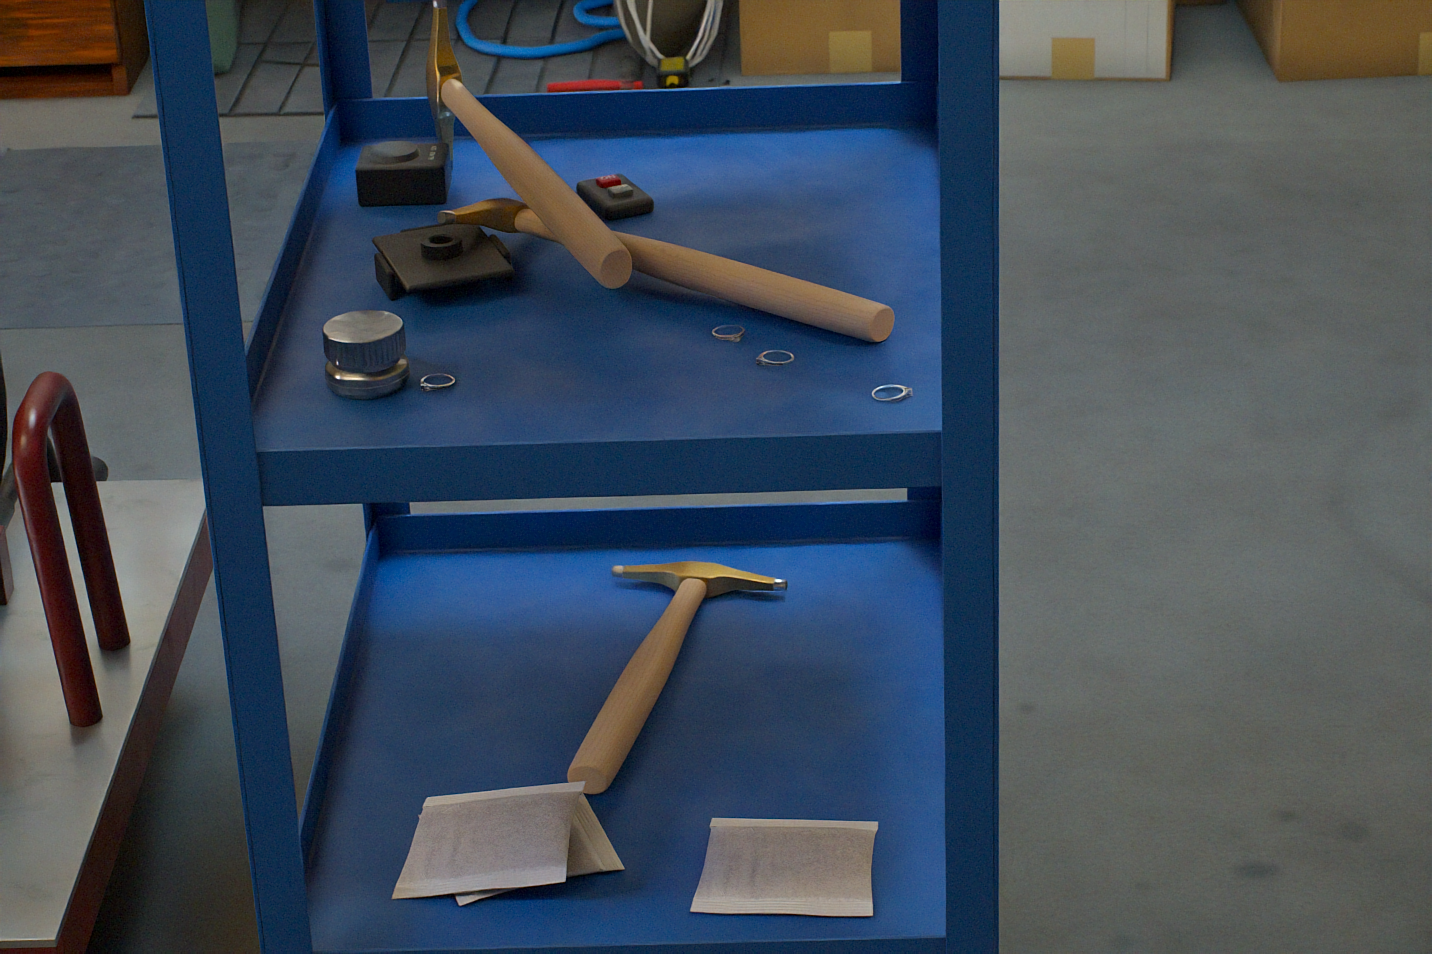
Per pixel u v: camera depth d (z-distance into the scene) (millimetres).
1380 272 3075
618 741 2037
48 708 2075
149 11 1575
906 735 2072
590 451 1682
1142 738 2318
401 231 1989
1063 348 2943
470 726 2103
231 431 1676
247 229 3275
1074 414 2815
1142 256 3133
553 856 1922
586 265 1897
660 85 3567
